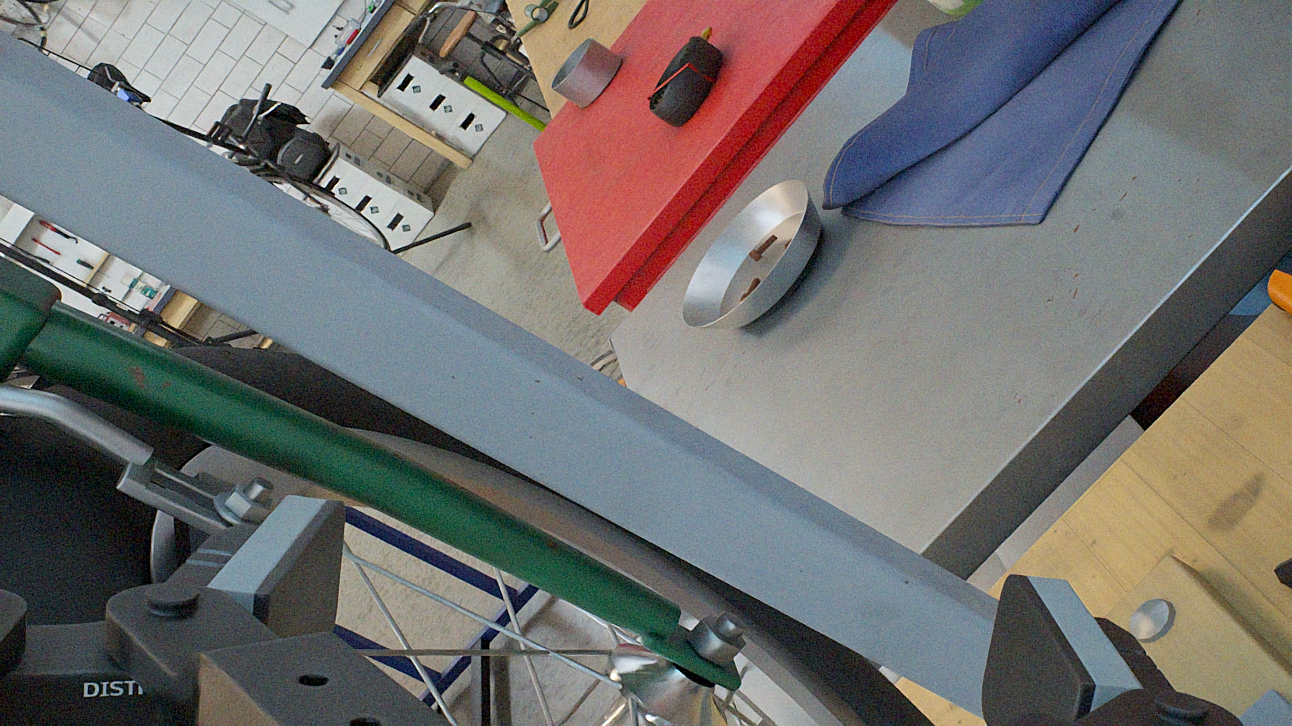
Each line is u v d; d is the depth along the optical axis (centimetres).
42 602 32.2
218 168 36.7
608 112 188.5
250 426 38.6
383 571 44.3
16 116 34.1
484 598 386.9
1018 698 18.1
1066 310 82.1
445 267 685.3
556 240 176.3
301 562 17.1
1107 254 82.1
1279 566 58.7
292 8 803.9
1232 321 130.8
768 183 133.4
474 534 40.8
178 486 37.1
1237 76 82.1
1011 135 99.1
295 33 809.4
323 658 13.1
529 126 723.0
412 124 782.6
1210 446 67.8
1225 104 81.4
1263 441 65.2
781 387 106.0
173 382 37.9
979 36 108.6
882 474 87.6
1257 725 53.6
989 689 19.5
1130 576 67.0
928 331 93.4
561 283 507.4
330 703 12.2
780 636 59.8
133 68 808.0
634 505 40.3
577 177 181.3
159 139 35.8
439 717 12.2
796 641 59.7
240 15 804.1
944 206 101.1
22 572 32.9
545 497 57.8
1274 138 76.0
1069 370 78.5
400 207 787.5
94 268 841.1
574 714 304.4
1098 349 77.5
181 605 14.8
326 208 660.0
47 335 36.9
